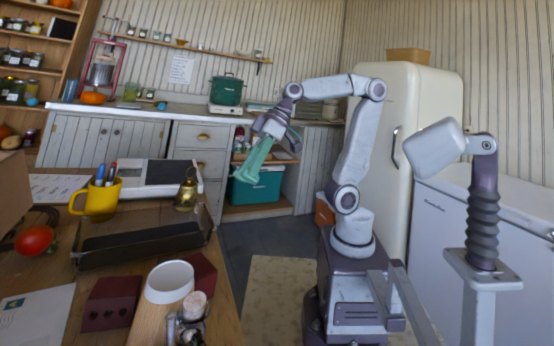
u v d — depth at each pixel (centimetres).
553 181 133.1
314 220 226.5
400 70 169.6
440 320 110.5
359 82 70.6
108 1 225.7
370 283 51.5
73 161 156.6
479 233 24.8
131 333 33.3
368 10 322.4
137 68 231.5
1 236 36.7
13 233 50.1
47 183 73.1
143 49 236.2
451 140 26.1
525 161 147.2
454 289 109.4
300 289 70.7
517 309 88.6
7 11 185.9
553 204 105.5
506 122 162.1
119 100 202.4
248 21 294.4
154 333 32.4
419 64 175.9
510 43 171.2
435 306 114.2
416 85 161.3
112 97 194.2
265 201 232.4
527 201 107.3
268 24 306.5
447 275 113.7
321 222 214.8
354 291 53.5
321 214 217.0
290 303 65.3
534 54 156.7
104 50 219.6
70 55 181.1
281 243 186.1
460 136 26.2
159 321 33.0
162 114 185.5
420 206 135.6
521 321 86.5
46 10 196.0
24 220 55.6
